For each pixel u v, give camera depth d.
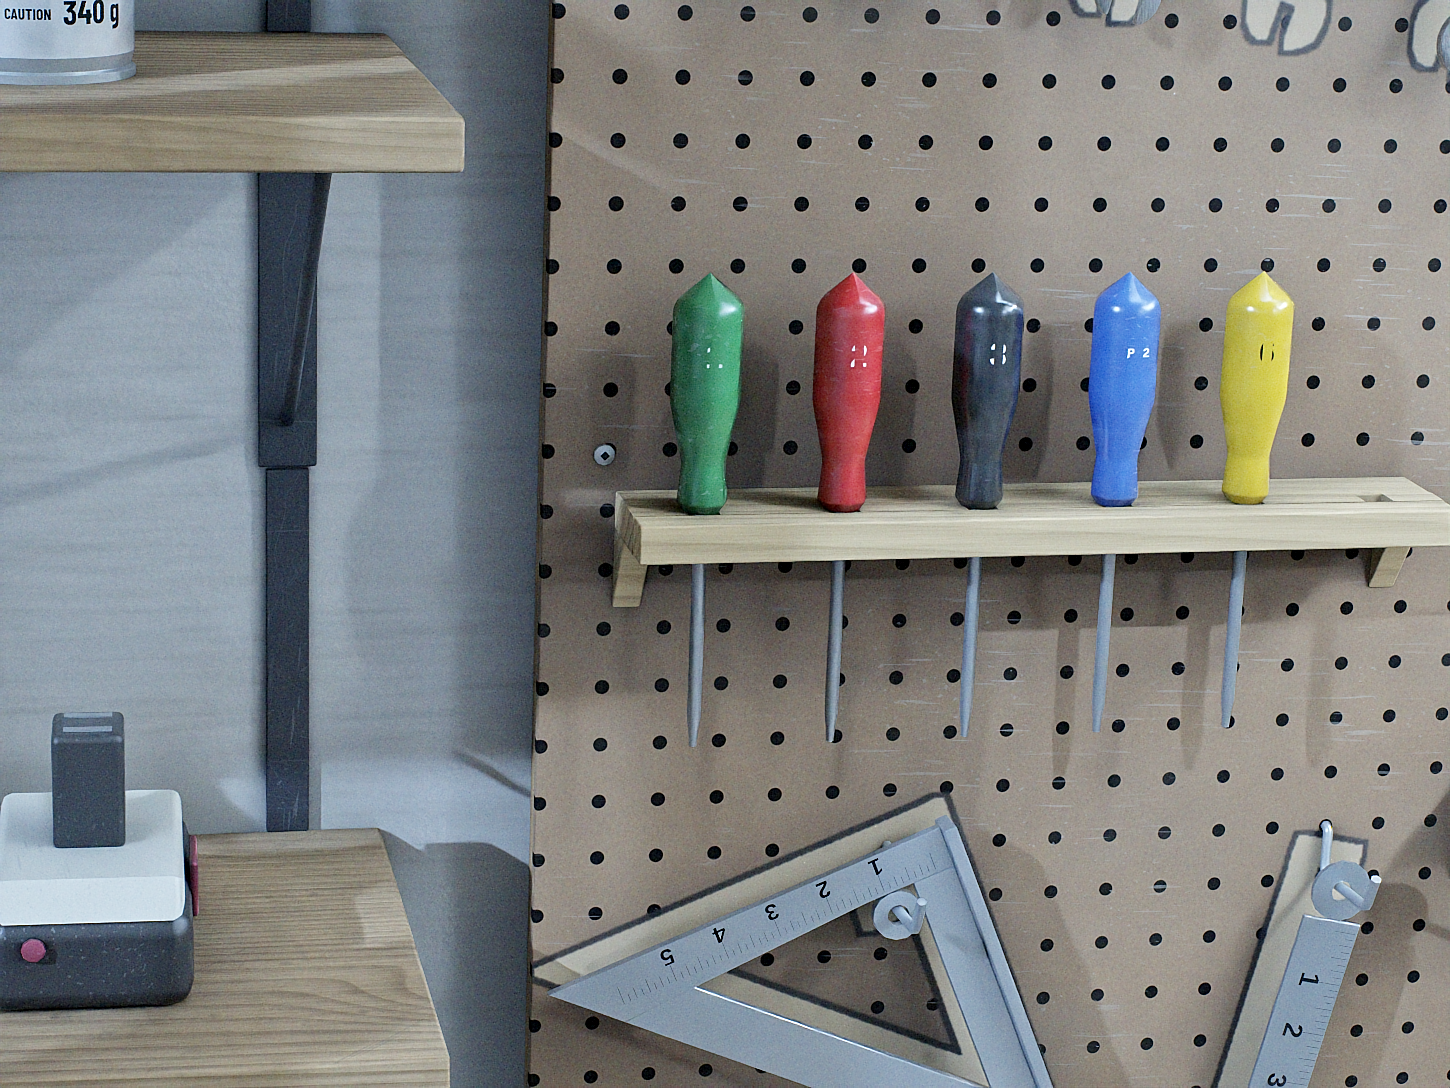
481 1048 1.393
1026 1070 1.369
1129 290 1.267
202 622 1.312
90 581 1.297
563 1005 1.345
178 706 1.320
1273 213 1.315
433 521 1.322
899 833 1.356
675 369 1.239
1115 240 1.303
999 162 1.283
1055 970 1.392
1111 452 1.283
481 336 1.304
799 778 1.339
